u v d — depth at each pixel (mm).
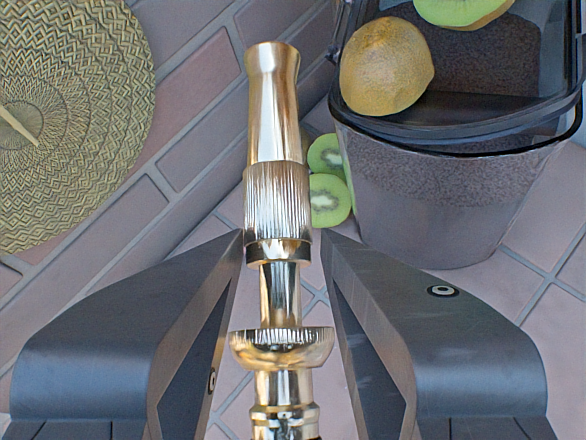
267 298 137
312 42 502
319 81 554
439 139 267
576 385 395
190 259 112
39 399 69
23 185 323
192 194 492
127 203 427
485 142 349
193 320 93
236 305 472
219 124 462
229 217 518
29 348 71
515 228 462
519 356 72
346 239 130
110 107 341
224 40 407
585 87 444
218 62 416
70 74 305
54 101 307
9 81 279
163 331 77
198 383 108
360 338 117
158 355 73
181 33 370
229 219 518
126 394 69
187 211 501
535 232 457
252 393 433
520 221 465
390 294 92
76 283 434
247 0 407
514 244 455
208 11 378
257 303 470
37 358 70
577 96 251
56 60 293
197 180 490
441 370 71
